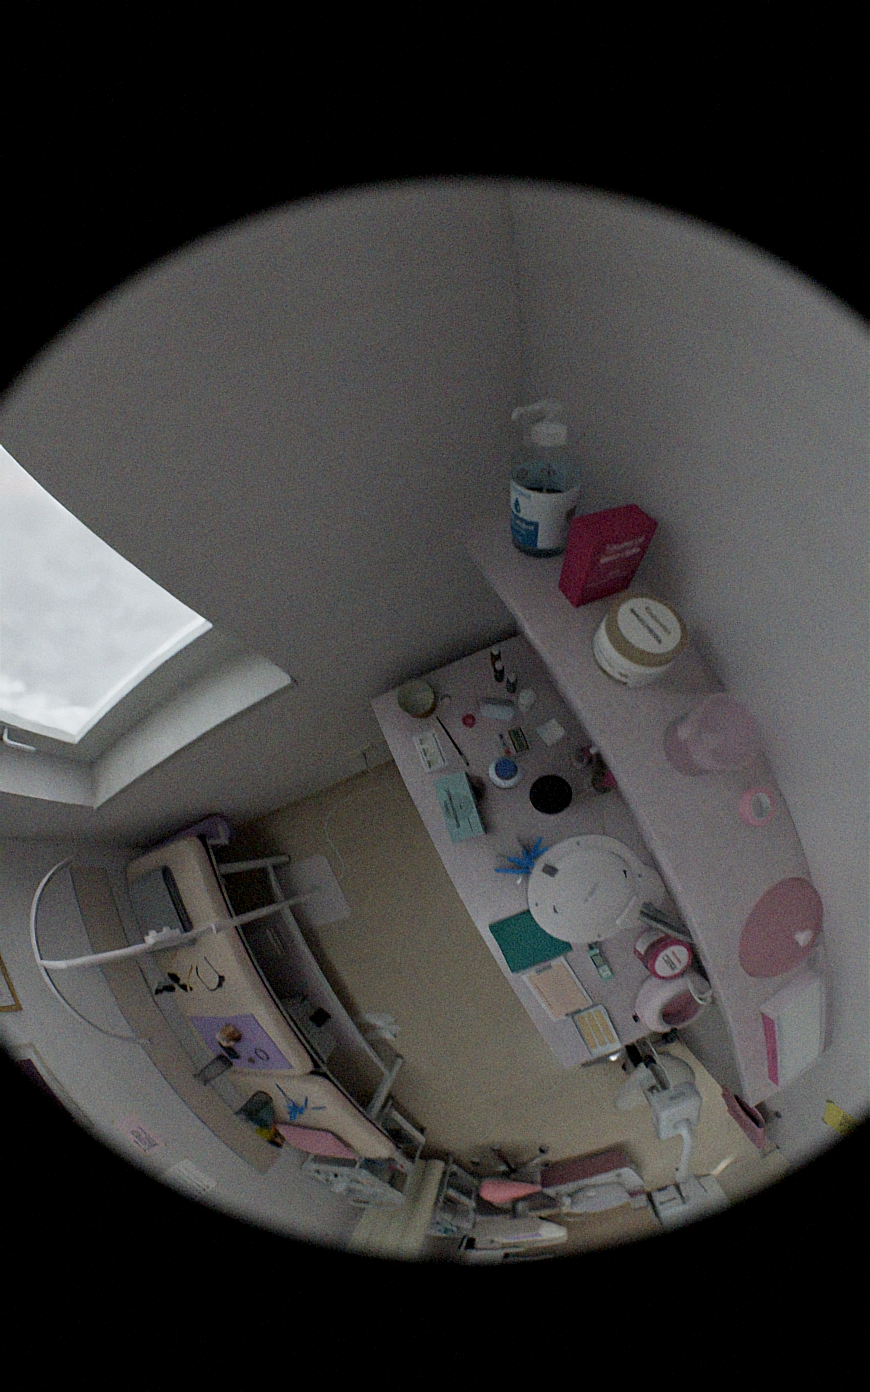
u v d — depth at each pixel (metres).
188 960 0.803
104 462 0.135
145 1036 0.473
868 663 0.125
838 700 0.162
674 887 0.254
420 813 0.758
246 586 0.419
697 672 0.303
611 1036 0.530
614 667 0.284
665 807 0.270
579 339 0.158
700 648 0.308
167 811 0.976
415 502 0.424
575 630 0.328
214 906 0.890
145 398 0.107
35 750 0.468
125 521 0.214
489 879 0.699
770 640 0.212
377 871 1.517
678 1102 0.309
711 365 0.095
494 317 0.172
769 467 0.124
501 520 0.385
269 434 0.234
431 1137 0.893
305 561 0.436
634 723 0.295
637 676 0.276
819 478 0.095
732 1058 0.438
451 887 1.467
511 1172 0.596
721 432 0.138
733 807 0.260
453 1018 1.245
